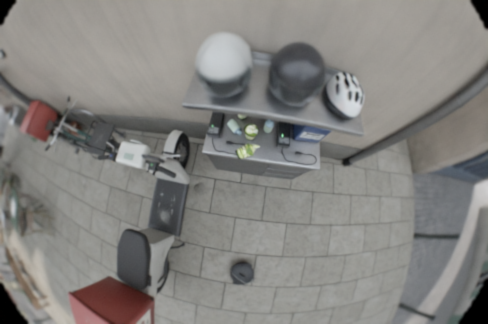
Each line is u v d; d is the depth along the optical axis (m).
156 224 1.362
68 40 0.477
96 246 1.416
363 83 0.704
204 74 0.490
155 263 0.941
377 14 0.331
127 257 0.818
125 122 1.730
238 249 1.554
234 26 0.566
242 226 1.640
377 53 0.498
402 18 0.281
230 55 0.446
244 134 1.109
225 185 1.780
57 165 1.742
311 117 0.618
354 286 1.347
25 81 0.647
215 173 1.822
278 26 0.536
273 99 0.639
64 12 0.280
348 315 1.185
